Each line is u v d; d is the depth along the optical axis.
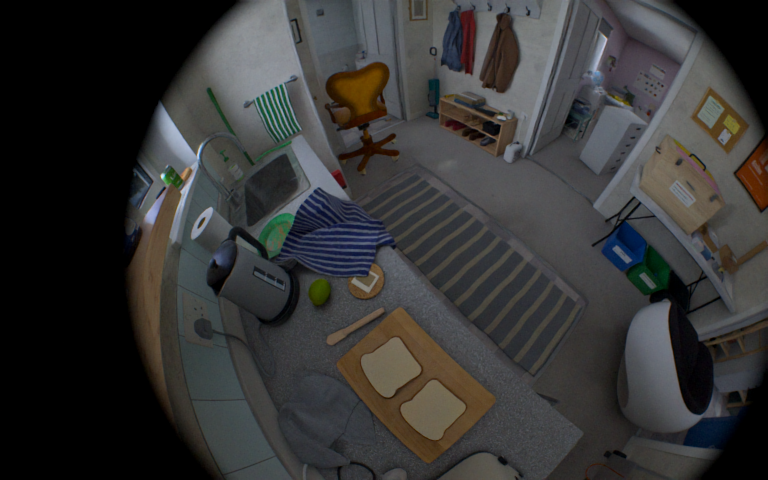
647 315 0.967
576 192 2.019
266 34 0.392
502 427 0.338
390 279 0.495
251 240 0.380
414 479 0.267
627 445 0.794
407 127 2.512
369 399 0.338
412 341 0.406
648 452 0.590
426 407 0.330
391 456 0.292
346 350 0.403
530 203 1.875
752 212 0.489
